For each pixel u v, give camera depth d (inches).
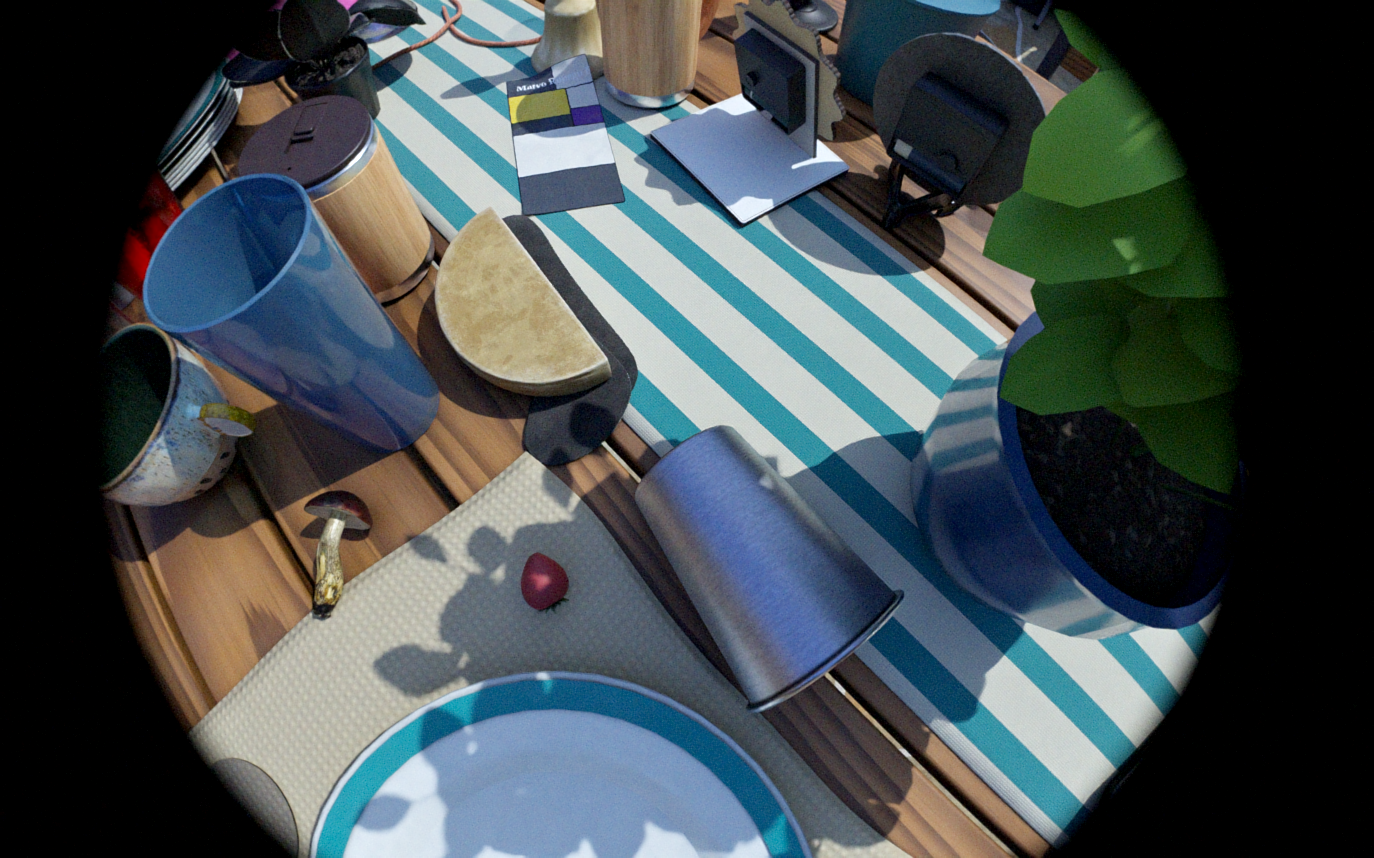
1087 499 7.28
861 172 15.58
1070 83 68.57
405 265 12.32
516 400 12.11
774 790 8.55
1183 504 7.33
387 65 17.01
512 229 13.88
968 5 13.01
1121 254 2.91
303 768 8.76
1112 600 6.18
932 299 13.71
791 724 9.70
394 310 12.94
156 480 8.52
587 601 10.34
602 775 8.96
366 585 10.23
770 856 8.17
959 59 10.87
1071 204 2.82
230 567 10.27
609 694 9.04
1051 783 9.18
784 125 14.04
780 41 12.19
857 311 13.43
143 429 10.38
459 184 14.64
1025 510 6.69
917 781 9.31
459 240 11.99
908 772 9.38
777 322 13.20
